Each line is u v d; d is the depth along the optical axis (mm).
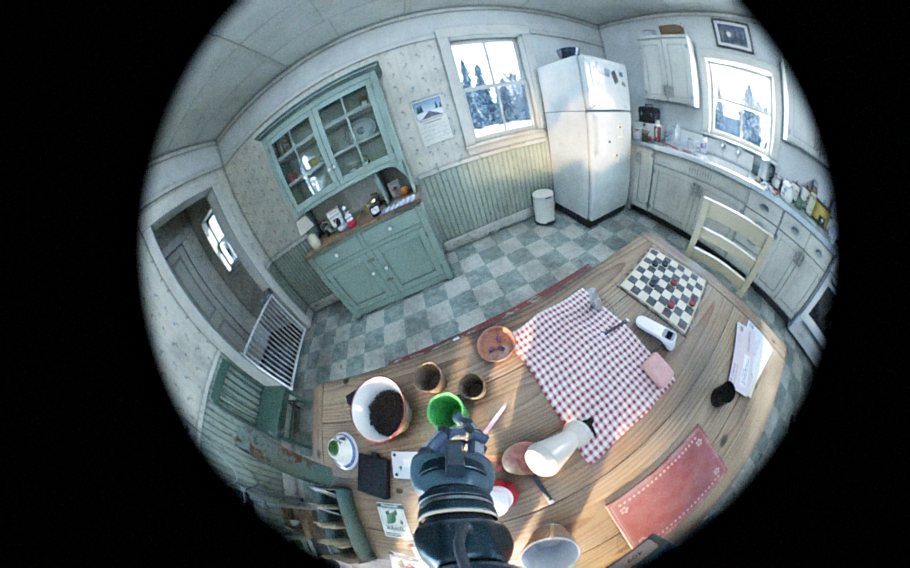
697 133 1104
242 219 990
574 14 1114
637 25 868
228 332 844
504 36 1306
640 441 207
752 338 177
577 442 226
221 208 664
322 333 1614
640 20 779
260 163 942
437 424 299
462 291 1757
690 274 477
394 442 319
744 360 161
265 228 1233
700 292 409
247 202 999
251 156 844
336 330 1628
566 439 228
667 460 130
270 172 1050
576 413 322
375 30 853
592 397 339
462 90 1543
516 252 2017
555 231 2145
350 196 1552
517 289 1633
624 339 425
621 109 1370
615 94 1263
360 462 238
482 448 141
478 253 2150
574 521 103
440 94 1439
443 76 1352
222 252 965
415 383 409
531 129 1998
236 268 1116
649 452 174
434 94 1420
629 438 226
